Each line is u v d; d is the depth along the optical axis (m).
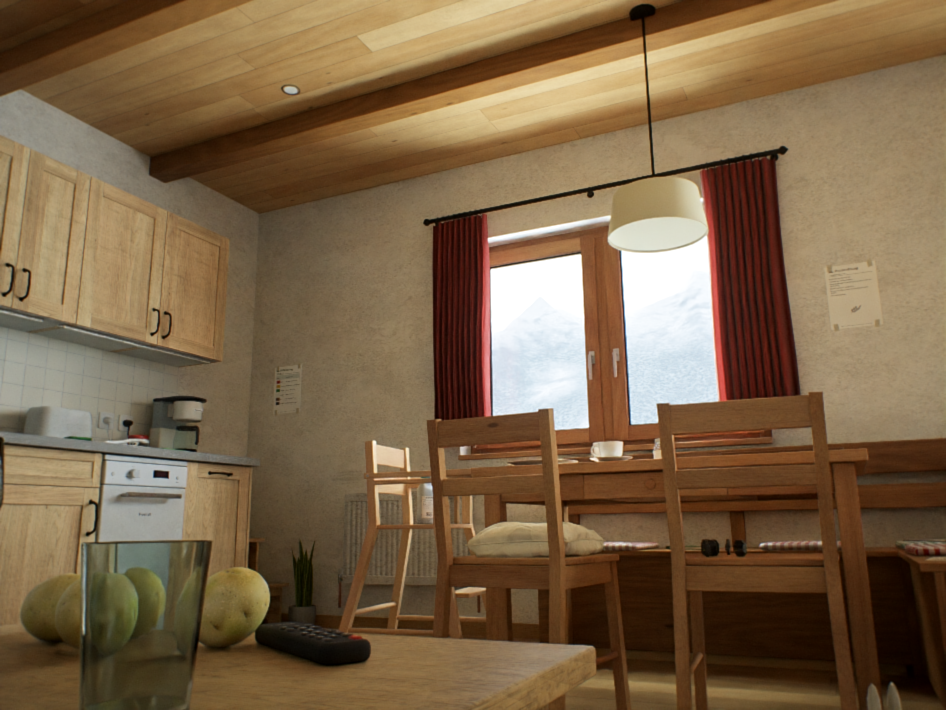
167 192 4.448
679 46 3.418
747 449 3.487
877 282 3.445
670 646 3.113
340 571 4.284
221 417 4.651
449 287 4.304
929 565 1.976
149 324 3.812
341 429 4.545
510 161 4.392
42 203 3.360
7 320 3.364
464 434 2.213
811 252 3.592
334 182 4.712
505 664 0.606
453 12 3.172
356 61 3.495
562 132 4.152
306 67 3.535
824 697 2.446
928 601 2.197
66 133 3.880
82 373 3.811
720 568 1.939
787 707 2.320
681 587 1.948
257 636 0.729
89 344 3.815
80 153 3.943
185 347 4.009
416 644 0.716
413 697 0.493
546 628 3.345
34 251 3.293
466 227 4.325
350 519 4.291
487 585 2.143
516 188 4.342
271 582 4.423
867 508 3.241
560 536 2.048
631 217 2.847
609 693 2.548
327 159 4.418
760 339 3.543
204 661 0.640
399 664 0.613
